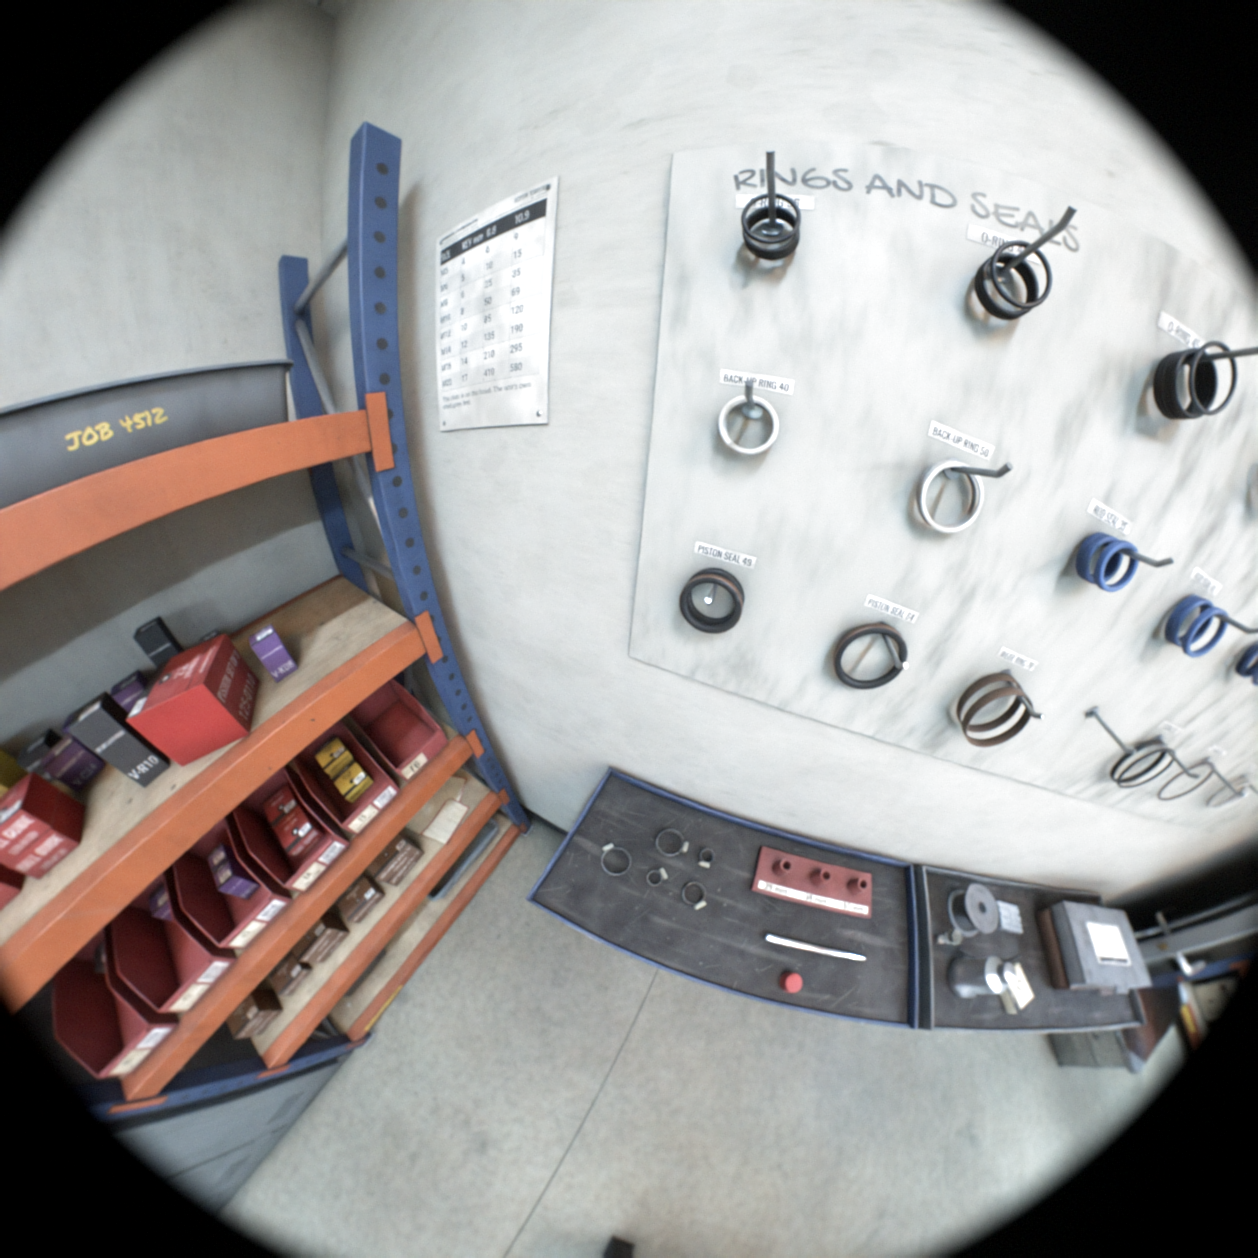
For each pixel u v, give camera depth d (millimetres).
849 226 93
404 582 435
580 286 207
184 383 104
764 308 159
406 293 268
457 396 329
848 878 372
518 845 1142
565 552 389
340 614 490
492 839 1032
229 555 372
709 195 116
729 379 204
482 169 141
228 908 204
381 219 151
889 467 178
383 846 463
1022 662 165
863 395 161
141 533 198
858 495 202
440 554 523
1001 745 203
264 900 229
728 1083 356
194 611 319
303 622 456
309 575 568
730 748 434
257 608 456
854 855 410
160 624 222
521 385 288
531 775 907
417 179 154
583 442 302
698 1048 473
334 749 523
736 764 446
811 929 317
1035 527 123
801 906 355
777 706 345
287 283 230
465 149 124
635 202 141
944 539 176
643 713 479
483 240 196
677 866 441
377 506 371
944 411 133
